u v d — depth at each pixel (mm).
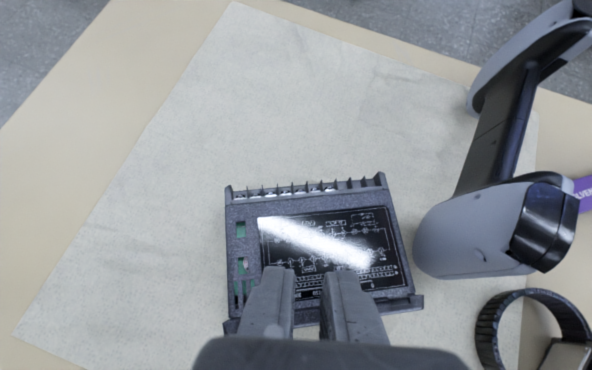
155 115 215
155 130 209
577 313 165
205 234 188
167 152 205
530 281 194
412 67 249
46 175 195
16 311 167
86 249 180
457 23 1323
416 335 176
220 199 197
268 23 254
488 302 183
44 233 182
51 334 163
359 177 209
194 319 171
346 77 240
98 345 163
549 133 236
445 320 180
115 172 199
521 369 175
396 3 1339
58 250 179
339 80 239
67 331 164
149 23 246
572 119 243
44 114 210
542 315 187
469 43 1285
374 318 76
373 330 72
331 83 237
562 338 174
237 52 241
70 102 215
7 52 1098
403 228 198
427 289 186
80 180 195
